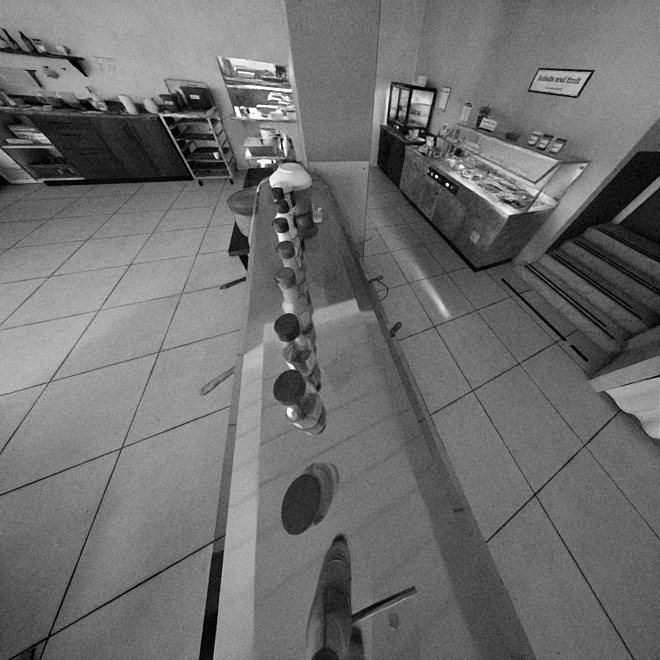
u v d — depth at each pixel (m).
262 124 3.411
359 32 0.755
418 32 3.401
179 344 1.445
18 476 0.950
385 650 0.198
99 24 2.273
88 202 2.504
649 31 1.367
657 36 1.342
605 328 1.815
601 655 0.798
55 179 2.603
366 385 0.364
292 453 0.291
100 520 0.889
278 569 0.223
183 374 1.317
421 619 0.212
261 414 0.318
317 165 1.010
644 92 1.428
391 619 0.210
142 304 1.629
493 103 2.463
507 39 2.193
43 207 2.341
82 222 2.235
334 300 0.489
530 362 1.648
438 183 2.595
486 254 2.119
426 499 0.274
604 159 1.669
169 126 2.581
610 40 1.530
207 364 1.374
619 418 1.422
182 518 0.917
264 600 0.210
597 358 1.744
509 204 1.957
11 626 0.714
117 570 0.811
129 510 0.917
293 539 0.238
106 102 2.628
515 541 0.978
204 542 0.879
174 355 1.390
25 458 0.991
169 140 2.768
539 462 1.201
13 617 0.726
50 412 1.118
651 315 1.803
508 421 1.333
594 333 1.823
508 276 2.396
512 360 1.643
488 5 2.317
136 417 1.143
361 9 0.718
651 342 1.591
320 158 0.997
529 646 0.401
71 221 2.227
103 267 1.841
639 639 0.831
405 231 2.846
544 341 1.807
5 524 0.856
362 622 0.207
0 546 0.820
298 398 0.219
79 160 2.573
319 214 0.751
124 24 2.331
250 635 0.196
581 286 2.073
